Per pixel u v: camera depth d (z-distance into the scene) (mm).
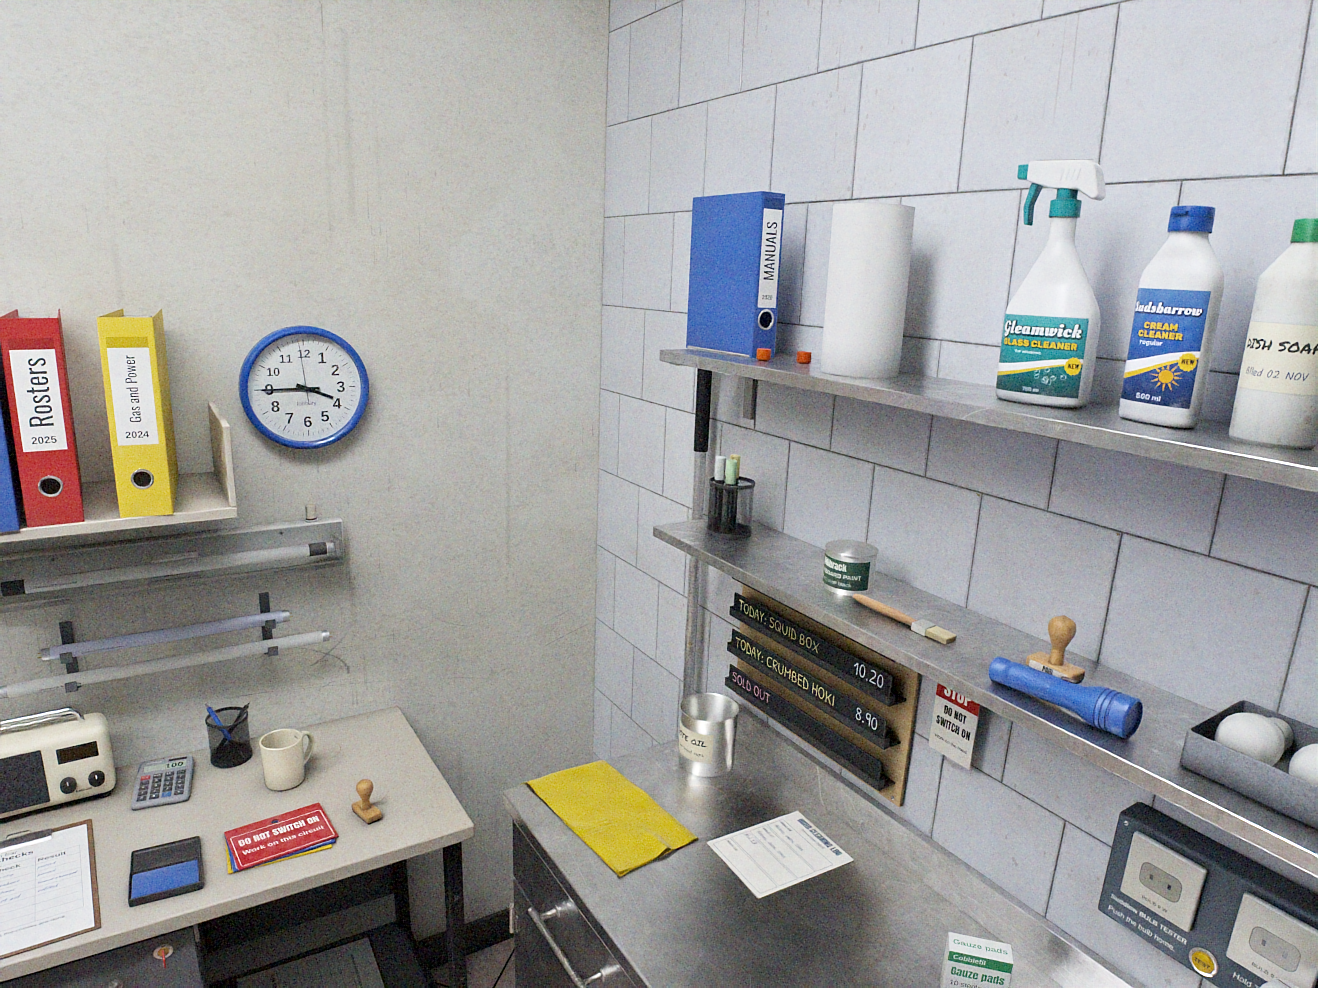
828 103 1330
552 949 1299
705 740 1546
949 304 1178
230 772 1676
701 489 1681
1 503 1222
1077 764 1079
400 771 1712
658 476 1886
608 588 2146
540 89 1818
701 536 1488
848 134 1302
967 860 1249
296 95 1569
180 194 1506
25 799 1477
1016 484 1117
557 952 1290
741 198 1342
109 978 1275
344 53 1596
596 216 1961
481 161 1788
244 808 1566
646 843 1368
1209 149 869
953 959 1063
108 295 1483
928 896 1272
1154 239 930
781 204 1324
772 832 1410
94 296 1472
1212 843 925
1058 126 1010
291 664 1822
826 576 1252
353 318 1724
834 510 1419
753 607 1560
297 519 1758
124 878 1364
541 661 2169
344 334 1722
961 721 1196
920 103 1180
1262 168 829
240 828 1495
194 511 1377
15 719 1476
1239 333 866
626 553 2047
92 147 1417
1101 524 1021
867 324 1132
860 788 1433
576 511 2120
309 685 1854
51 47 1352
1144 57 914
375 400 1788
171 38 1440
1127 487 988
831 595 1231
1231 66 841
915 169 1201
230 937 1851
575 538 2138
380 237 1714
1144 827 958
